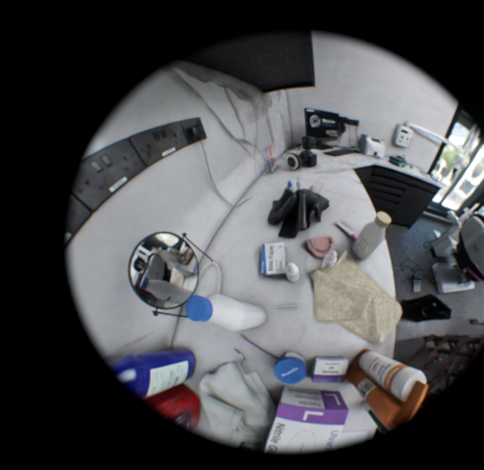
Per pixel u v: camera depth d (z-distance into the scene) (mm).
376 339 164
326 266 270
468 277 380
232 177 449
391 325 180
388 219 191
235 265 333
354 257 311
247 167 537
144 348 91
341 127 918
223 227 436
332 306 239
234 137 367
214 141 283
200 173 285
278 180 616
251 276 309
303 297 265
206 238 373
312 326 221
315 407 68
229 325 121
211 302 121
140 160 97
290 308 252
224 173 394
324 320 223
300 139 1232
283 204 402
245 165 515
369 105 593
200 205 323
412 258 1135
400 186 951
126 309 89
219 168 359
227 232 417
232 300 156
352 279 272
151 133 89
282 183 588
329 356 170
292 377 121
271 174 682
